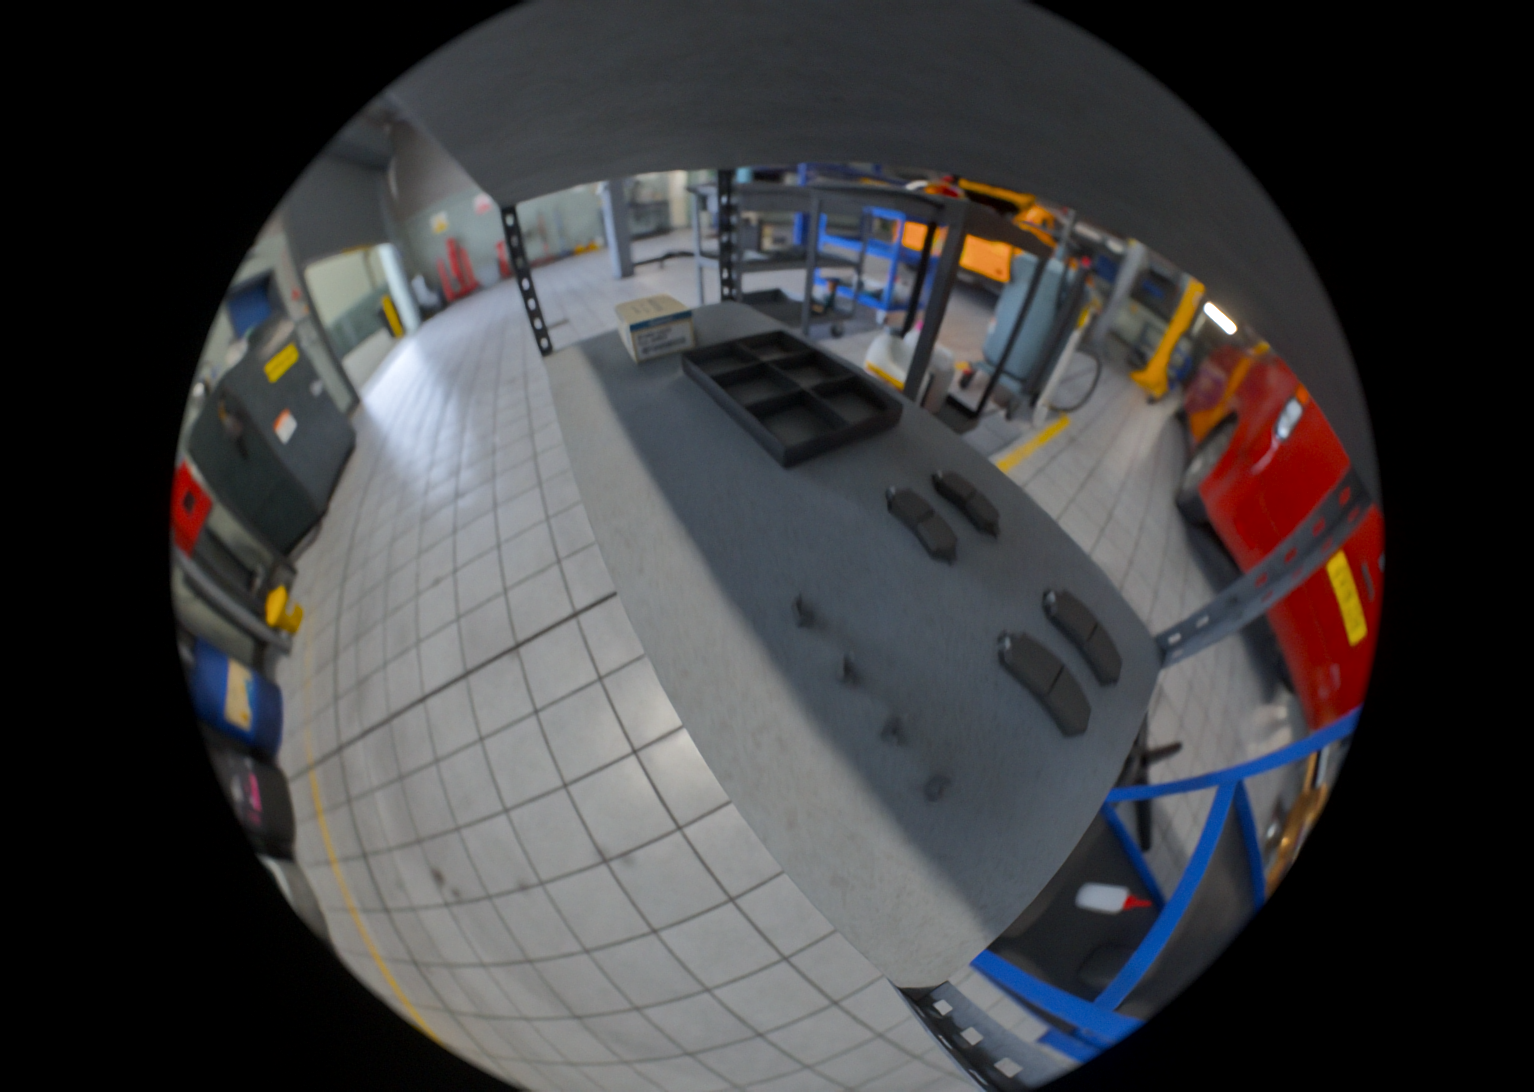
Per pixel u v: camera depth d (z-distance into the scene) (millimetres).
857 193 504
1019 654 256
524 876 415
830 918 152
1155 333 3808
